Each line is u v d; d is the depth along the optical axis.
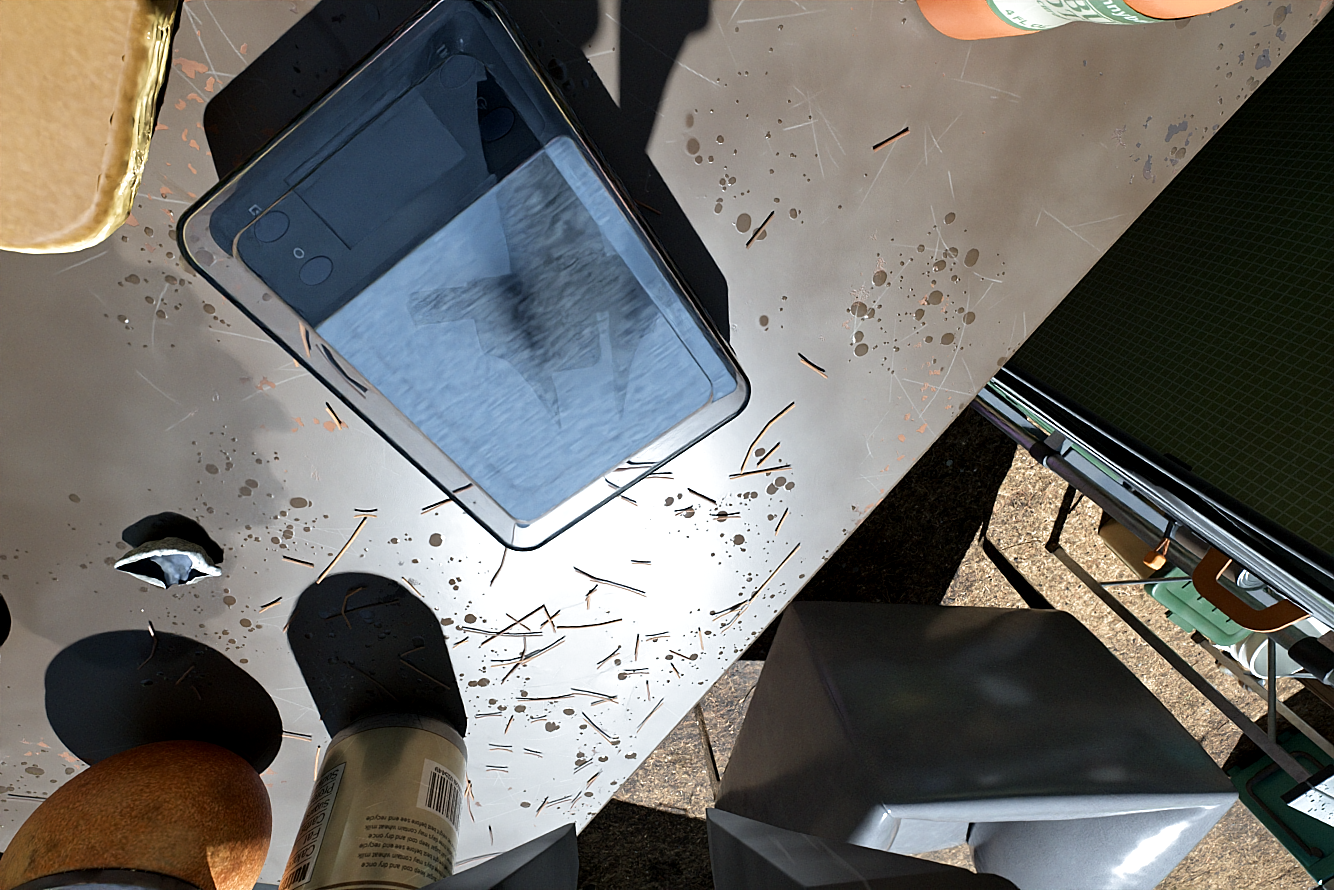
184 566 0.254
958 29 0.194
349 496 0.252
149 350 0.213
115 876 0.233
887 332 0.257
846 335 0.254
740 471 0.278
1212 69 0.227
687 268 0.230
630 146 0.207
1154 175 0.243
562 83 0.196
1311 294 0.283
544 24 0.187
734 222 0.225
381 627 0.287
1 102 0.146
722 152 0.213
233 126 0.187
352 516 0.257
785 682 1.241
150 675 0.279
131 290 0.204
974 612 1.361
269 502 0.248
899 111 0.216
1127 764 1.078
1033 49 0.213
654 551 0.292
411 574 0.276
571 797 0.372
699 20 0.193
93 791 0.250
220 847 0.258
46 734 0.285
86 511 0.237
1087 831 1.210
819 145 0.217
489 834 0.377
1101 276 0.372
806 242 0.233
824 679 1.114
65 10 0.142
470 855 0.384
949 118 0.220
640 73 0.198
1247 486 0.273
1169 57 0.222
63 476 0.230
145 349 0.213
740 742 1.440
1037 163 0.233
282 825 0.342
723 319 0.242
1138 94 0.227
